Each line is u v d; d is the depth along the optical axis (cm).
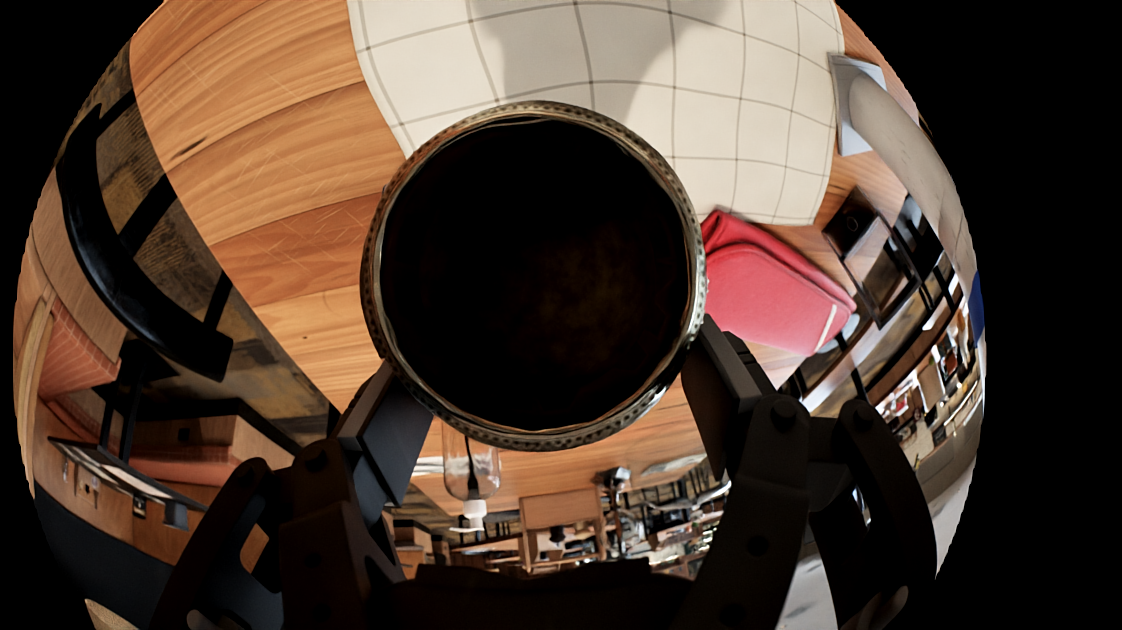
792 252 32.8
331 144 22.5
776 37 13.6
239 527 5.8
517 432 7.7
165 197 35.0
